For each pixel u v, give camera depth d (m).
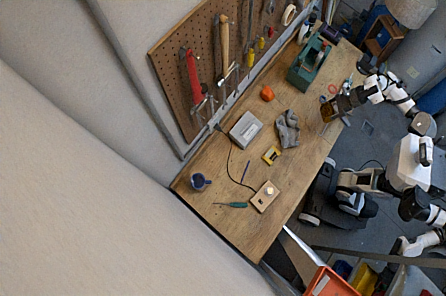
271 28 0.980
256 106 1.447
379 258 1.021
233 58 0.931
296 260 0.881
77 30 0.333
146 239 0.224
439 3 1.292
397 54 1.978
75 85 0.400
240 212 1.290
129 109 0.598
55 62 0.332
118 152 0.669
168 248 0.262
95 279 0.099
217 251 0.623
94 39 0.375
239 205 1.275
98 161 0.338
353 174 1.534
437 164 0.902
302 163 1.352
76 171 0.208
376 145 2.310
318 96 1.461
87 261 0.106
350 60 1.537
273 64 1.512
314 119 1.421
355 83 1.488
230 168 1.352
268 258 2.060
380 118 2.390
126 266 0.139
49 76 0.336
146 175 0.886
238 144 1.373
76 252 0.104
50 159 0.170
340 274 1.524
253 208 1.294
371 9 2.098
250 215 1.285
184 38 0.584
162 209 0.489
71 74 0.377
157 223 0.331
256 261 1.221
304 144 1.381
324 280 0.605
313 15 1.411
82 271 0.095
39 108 0.257
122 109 0.572
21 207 0.089
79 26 0.332
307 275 0.705
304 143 1.383
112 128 0.581
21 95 0.221
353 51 1.559
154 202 0.480
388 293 0.801
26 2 0.229
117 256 0.141
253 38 0.971
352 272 1.178
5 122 0.134
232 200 1.307
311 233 2.105
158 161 0.962
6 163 0.102
